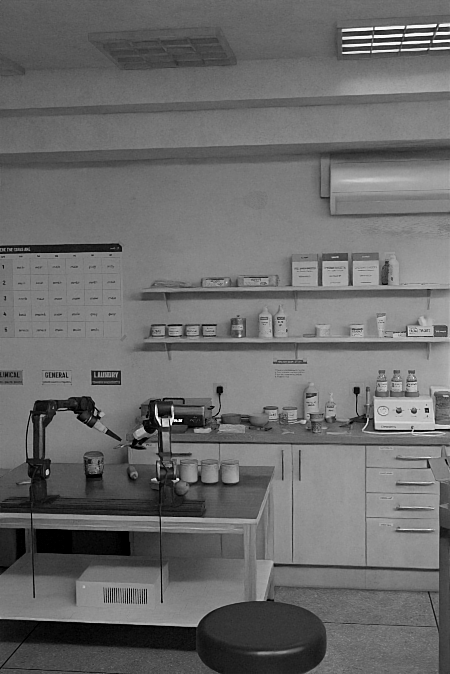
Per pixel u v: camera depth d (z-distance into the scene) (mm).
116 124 4883
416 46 4211
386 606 4620
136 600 4015
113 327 5452
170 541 4937
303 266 5147
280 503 4835
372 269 5078
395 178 4953
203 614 3943
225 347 5369
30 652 4120
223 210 5303
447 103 4639
